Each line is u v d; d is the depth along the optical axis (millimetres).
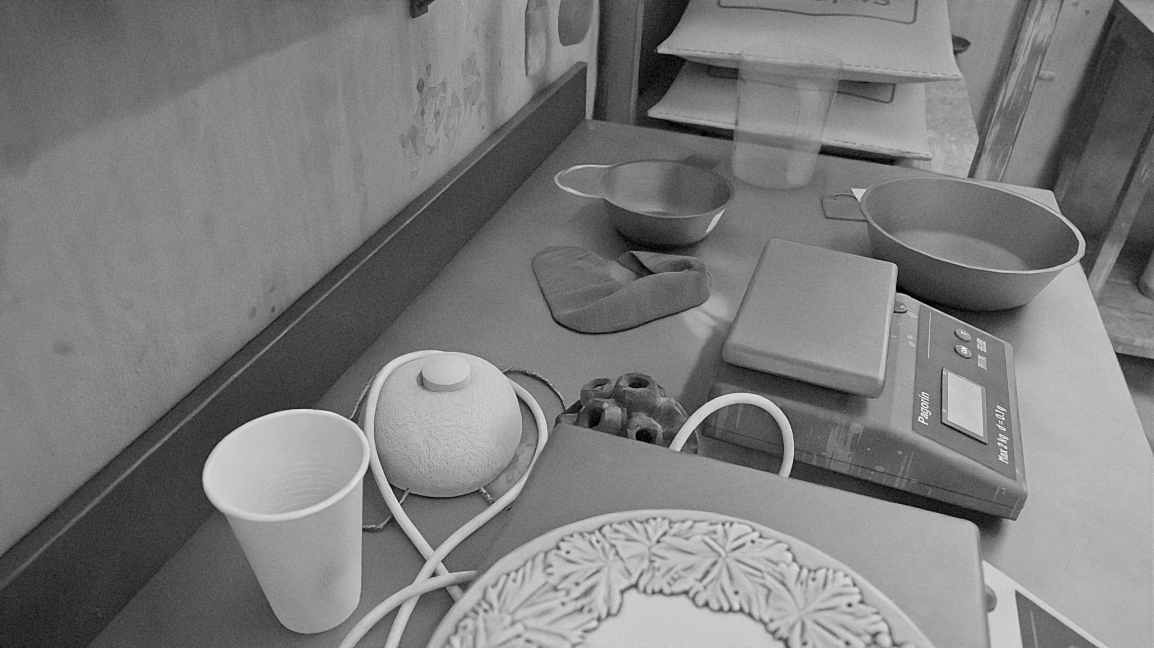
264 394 561
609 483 411
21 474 408
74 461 439
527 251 842
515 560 349
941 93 1571
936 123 1427
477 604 330
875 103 1259
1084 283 835
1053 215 816
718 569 350
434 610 480
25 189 379
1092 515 564
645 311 739
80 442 441
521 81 958
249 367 539
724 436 593
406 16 677
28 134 374
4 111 361
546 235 873
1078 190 2376
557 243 859
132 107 428
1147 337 1955
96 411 447
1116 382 695
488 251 839
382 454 556
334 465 465
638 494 406
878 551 381
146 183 448
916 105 1263
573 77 1080
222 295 528
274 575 425
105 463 461
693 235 838
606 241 867
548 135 1030
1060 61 2218
